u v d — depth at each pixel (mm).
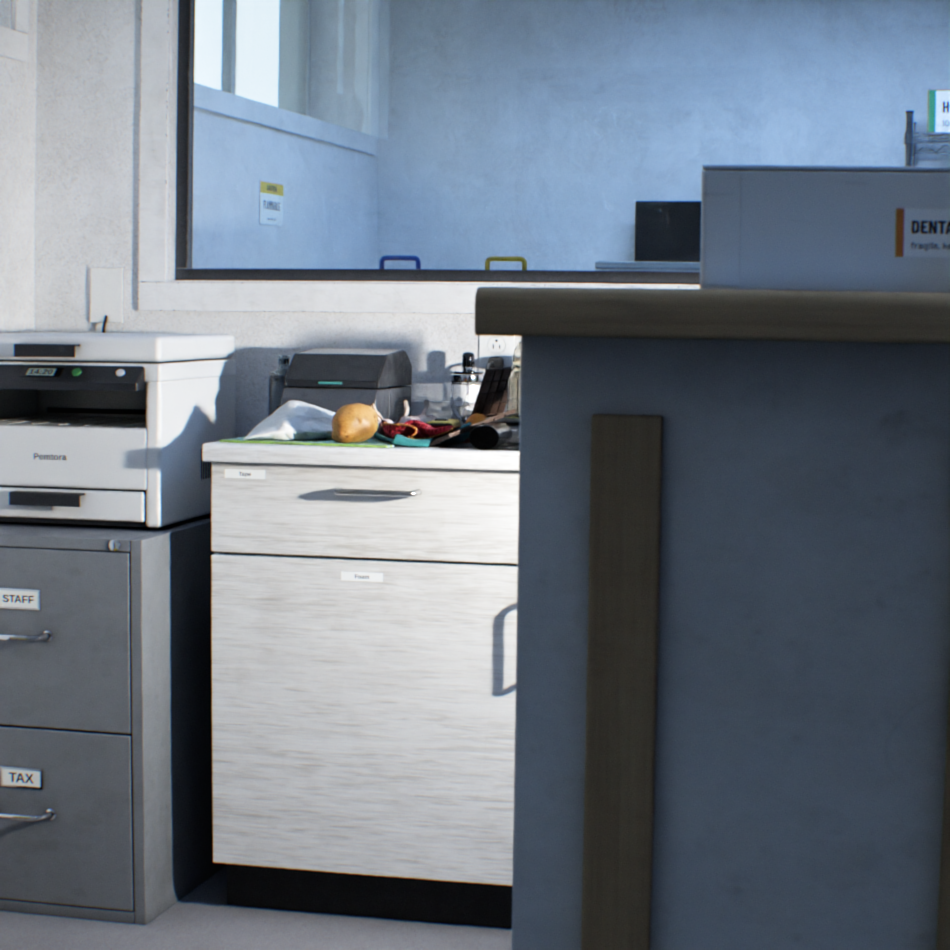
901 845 1285
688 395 1292
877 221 1241
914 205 1236
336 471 3601
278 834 3680
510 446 3631
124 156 4205
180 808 3806
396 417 3933
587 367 1305
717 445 1291
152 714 3660
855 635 1281
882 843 1287
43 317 4273
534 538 1321
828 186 1244
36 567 3639
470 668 3576
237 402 4193
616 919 1317
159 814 3703
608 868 1316
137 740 3623
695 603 1302
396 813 3627
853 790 1289
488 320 1230
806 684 1290
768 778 1300
